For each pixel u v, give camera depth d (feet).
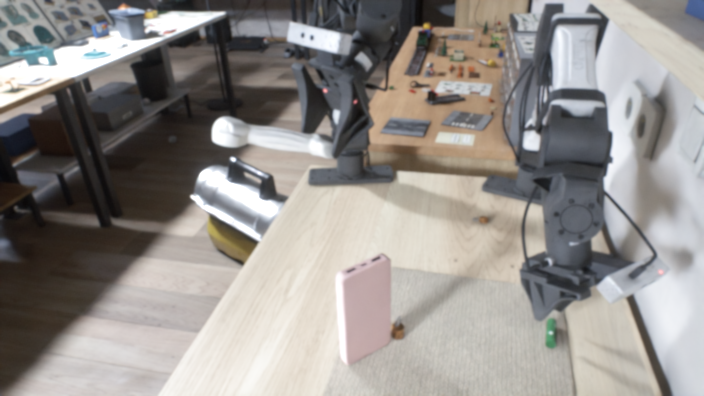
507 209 3.394
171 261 7.152
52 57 7.398
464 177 3.815
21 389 5.269
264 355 2.338
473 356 2.283
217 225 6.980
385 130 4.811
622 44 3.268
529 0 8.966
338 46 2.042
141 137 11.240
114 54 7.926
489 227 3.211
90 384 5.299
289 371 2.252
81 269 7.053
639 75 2.894
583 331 2.407
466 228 3.209
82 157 7.344
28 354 5.694
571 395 2.085
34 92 6.302
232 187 6.659
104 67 7.477
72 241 7.679
